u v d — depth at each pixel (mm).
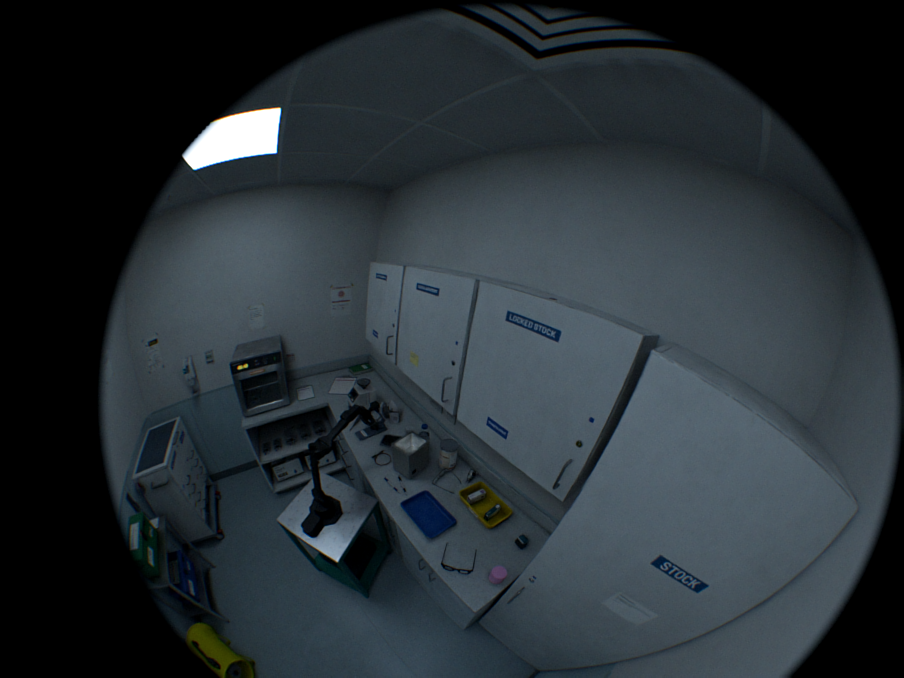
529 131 598
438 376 1101
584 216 734
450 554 1002
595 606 534
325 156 693
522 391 798
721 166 313
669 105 192
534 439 810
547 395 737
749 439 252
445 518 1170
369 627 1063
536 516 1245
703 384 298
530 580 700
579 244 788
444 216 1217
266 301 1354
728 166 293
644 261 655
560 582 609
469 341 910
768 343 437
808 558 129
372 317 1524
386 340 1420
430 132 646
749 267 414
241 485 1520
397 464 1324
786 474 201
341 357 2184
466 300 871
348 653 819
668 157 427
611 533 464
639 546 420
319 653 713
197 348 944
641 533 413
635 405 385
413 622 1209
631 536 431
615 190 617
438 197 1210
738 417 263
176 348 743
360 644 920
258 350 1260
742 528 260
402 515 1120
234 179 427
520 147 756
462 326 917
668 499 367
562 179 724
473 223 1090
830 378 267
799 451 182
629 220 634
